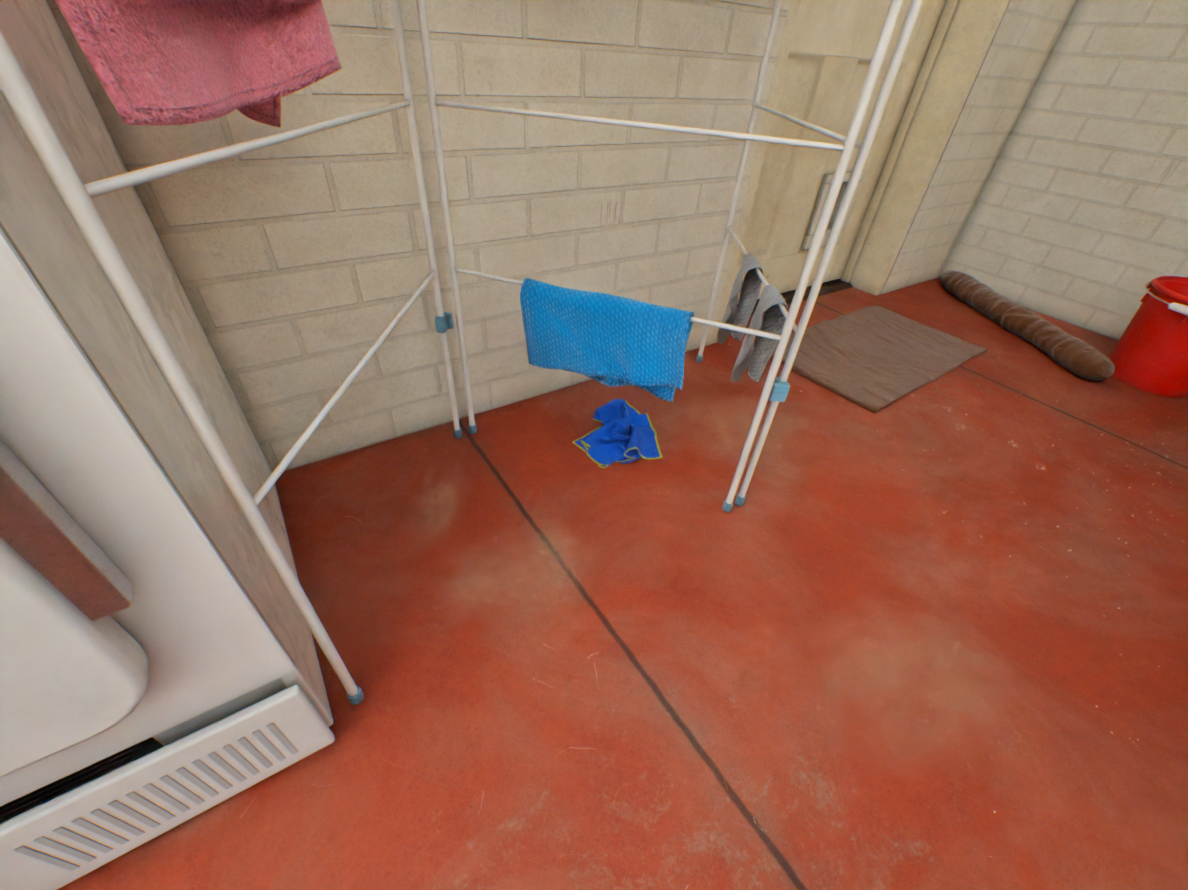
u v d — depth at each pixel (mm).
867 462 1084
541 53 799
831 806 578
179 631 406
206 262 715
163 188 646
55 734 352
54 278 274
